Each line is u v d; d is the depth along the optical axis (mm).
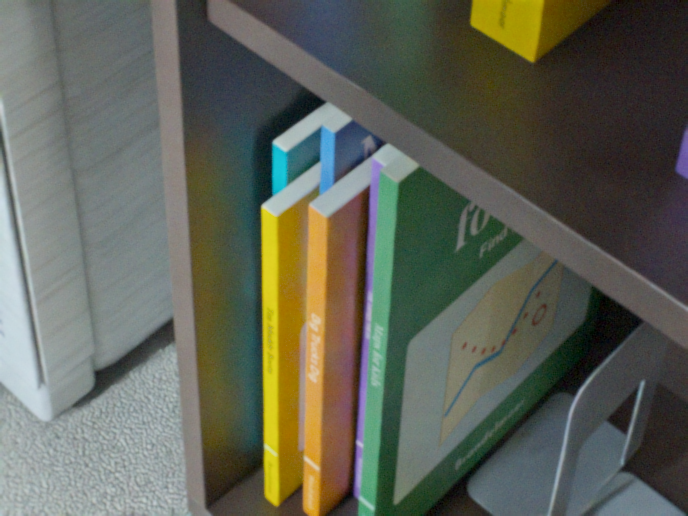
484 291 785
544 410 935
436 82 597
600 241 537
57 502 961
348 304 766
